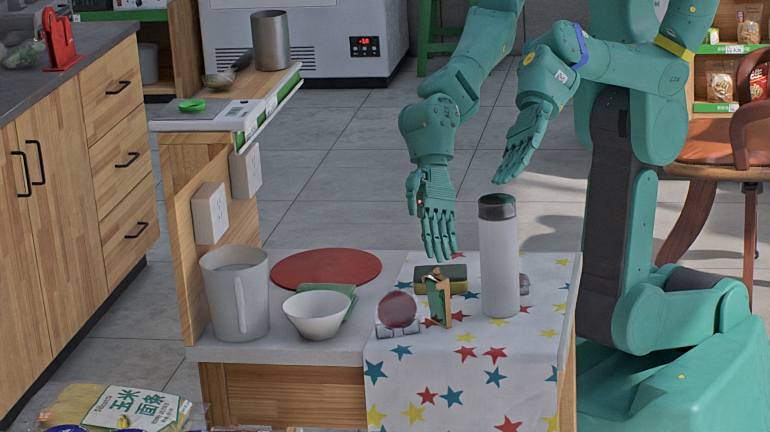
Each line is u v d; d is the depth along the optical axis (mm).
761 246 4786
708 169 4100
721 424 3132
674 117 3052
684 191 5315
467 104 2715
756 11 5164
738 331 3346
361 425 2489
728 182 5377
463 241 4990
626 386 3298
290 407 2501
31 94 3886
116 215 4530
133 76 4661
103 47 4371
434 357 2389
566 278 2640
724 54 5304
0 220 3735
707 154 4148
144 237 4772
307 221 5261
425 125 2652
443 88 2694
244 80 2609
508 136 2567
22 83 4004
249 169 2660
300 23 6767
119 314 4586
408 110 2690
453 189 2670
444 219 2654
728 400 3155
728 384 3153
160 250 5081
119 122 4553
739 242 4830
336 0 6697
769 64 5287
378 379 2421
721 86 5265
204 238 2466
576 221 5101
